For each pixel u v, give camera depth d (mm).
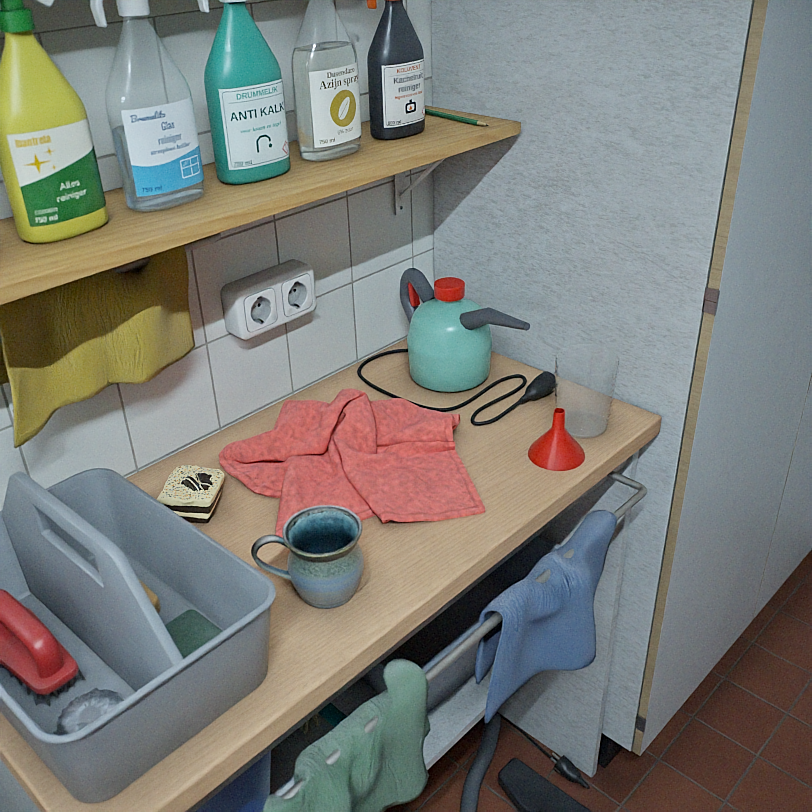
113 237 950
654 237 1277
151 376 1136
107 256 912
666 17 1138
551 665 1194
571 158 1323
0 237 962
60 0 986
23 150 885
